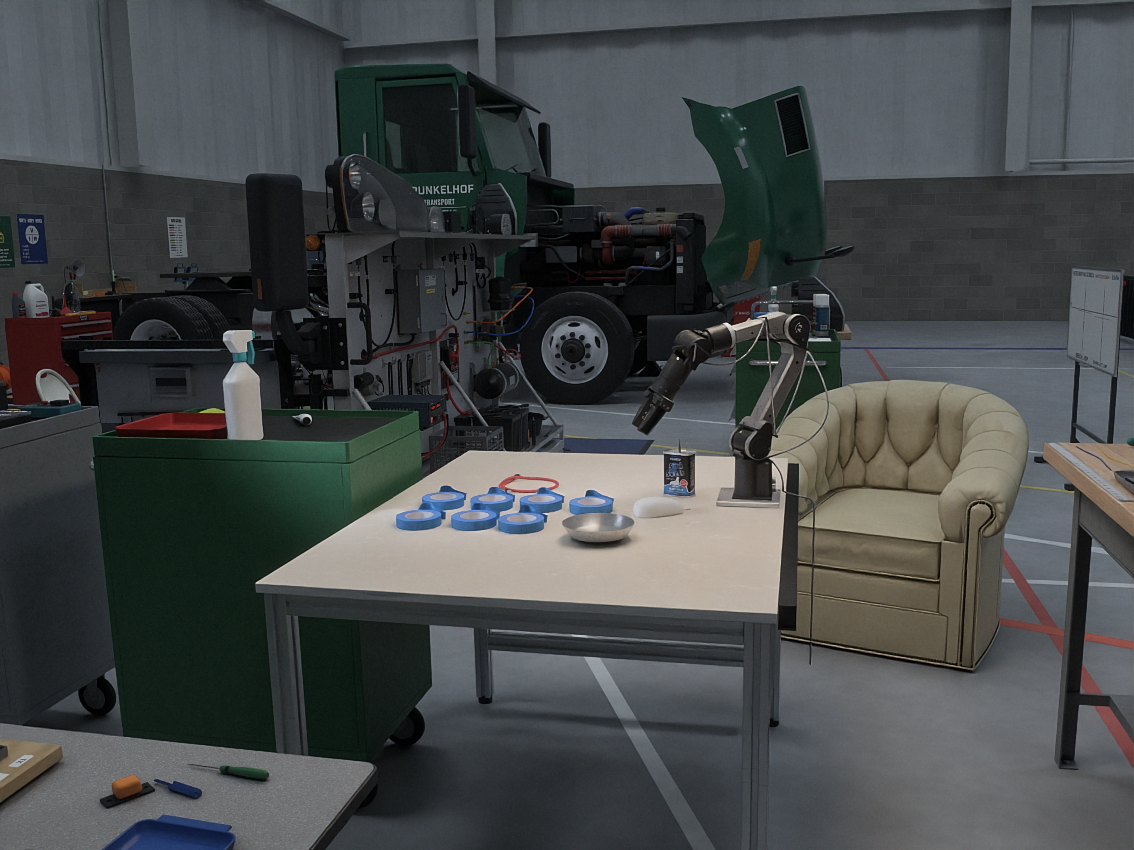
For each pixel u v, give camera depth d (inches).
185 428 104.16
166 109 553.88
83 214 484.42
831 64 702.71
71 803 46.91
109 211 503.15
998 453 132.97
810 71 704.77
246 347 95.76
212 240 594.37
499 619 70.04
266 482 93.78
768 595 68.48
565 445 284.03
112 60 508.49
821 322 195.95
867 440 155.34
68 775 49.50
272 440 93.13
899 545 131.19
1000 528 124.25
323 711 96.71
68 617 112.39
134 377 175.69
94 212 492.16
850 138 706.80
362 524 88.46
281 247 153.94
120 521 97.93
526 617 69.71
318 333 167.89
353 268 174.05
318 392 170.11
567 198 432.00
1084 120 673.11
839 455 155.69
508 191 355.59
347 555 79.44
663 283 381.02
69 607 112.54
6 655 103.75
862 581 134.25
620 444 283.98
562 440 254.97
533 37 742.69
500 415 218.05
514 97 395.54
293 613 73.22
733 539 81.75
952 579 128.15
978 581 126.56
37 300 313.20
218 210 599.85
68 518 112.22
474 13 748.56
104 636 118.48
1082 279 236.97
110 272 495.56
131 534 97.91
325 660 95.69
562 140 749.40
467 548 80.74
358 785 48.34
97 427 116.79
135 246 524.11
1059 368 435.30
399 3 758.70
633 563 76.07
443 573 74.57
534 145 429.92
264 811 46.14
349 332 169.31
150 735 101.55
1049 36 670.43
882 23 691.16
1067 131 674.60
